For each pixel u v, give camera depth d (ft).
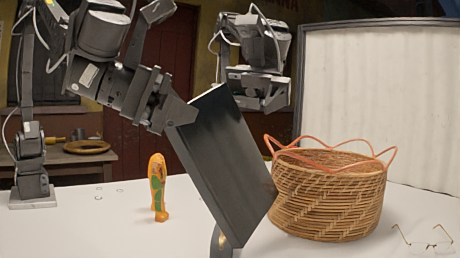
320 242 1.907
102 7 1.001
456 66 2.636
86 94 1.040
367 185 1.851
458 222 1.949
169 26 8.453
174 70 8.830
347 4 13.741
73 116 6.911
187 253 1.708
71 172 5.252
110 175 5.753
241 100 1.758
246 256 1.721
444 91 2.774
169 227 2.051
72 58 0.960
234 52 9.804
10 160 4.321
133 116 1.035
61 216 1.917
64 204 2.149
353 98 3.911
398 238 1.858
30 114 1.964
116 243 1.702
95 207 2.214
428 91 2.959
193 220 2.216
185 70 9.059
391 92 3.423
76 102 7.108
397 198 2.760
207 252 1.743
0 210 1.703
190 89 9.185
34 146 1.934
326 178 1.871
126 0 7.496
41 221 1.751
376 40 3.530
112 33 0.936
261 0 10.209
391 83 3.413
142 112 1.010
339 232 1.870
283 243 1.904
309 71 4.458
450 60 2.681
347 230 1.863
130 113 1.029
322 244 1.875
